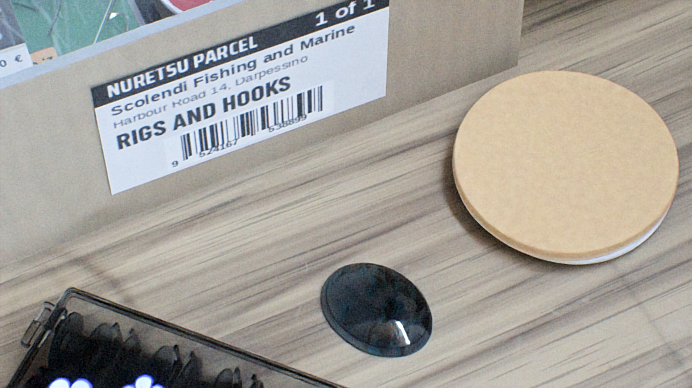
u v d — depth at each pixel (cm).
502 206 51.7
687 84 56.0
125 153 50.4
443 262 52.0
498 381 49.4
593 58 56.8
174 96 49.3
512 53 55.9
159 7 55.2
